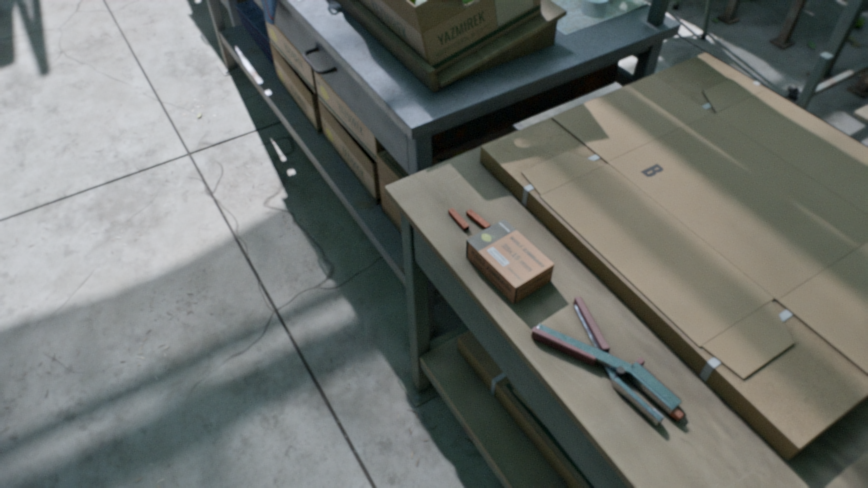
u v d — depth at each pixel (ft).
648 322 3.308
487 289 3.490
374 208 6.527
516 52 4.652
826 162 3.965
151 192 7.662
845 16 8.522
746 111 4.326
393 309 6.464
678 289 3.298
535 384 3.444
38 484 5.278
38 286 6.697
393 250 6.136
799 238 3.534
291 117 7.578
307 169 7.926
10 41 10.037
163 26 10.320
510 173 3.935
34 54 9.773
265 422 5.639
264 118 8.640
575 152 4.067
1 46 9.937
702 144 4.092
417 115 4.236
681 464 2.820
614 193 3.789
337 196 7.593
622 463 2.825
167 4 10.816
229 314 6.436
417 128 4.175
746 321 3.160
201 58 9.665
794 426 2.797
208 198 7.585
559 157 4.014
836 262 3.414
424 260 4.210
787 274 3.361
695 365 3.114
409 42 4.410
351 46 4.826
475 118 4.766
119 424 5.635
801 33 10.041
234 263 6.894
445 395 5.129
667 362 3.172
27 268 6.865
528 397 3.605
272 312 6.449
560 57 4.704
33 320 6.402
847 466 2.809
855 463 2.818
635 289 3.315
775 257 3.441
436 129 4.279
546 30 4.674
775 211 3.678
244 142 8.294
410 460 5.396
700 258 3.440
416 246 4.236
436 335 6.233
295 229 7.231
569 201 3.745
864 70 8.469
